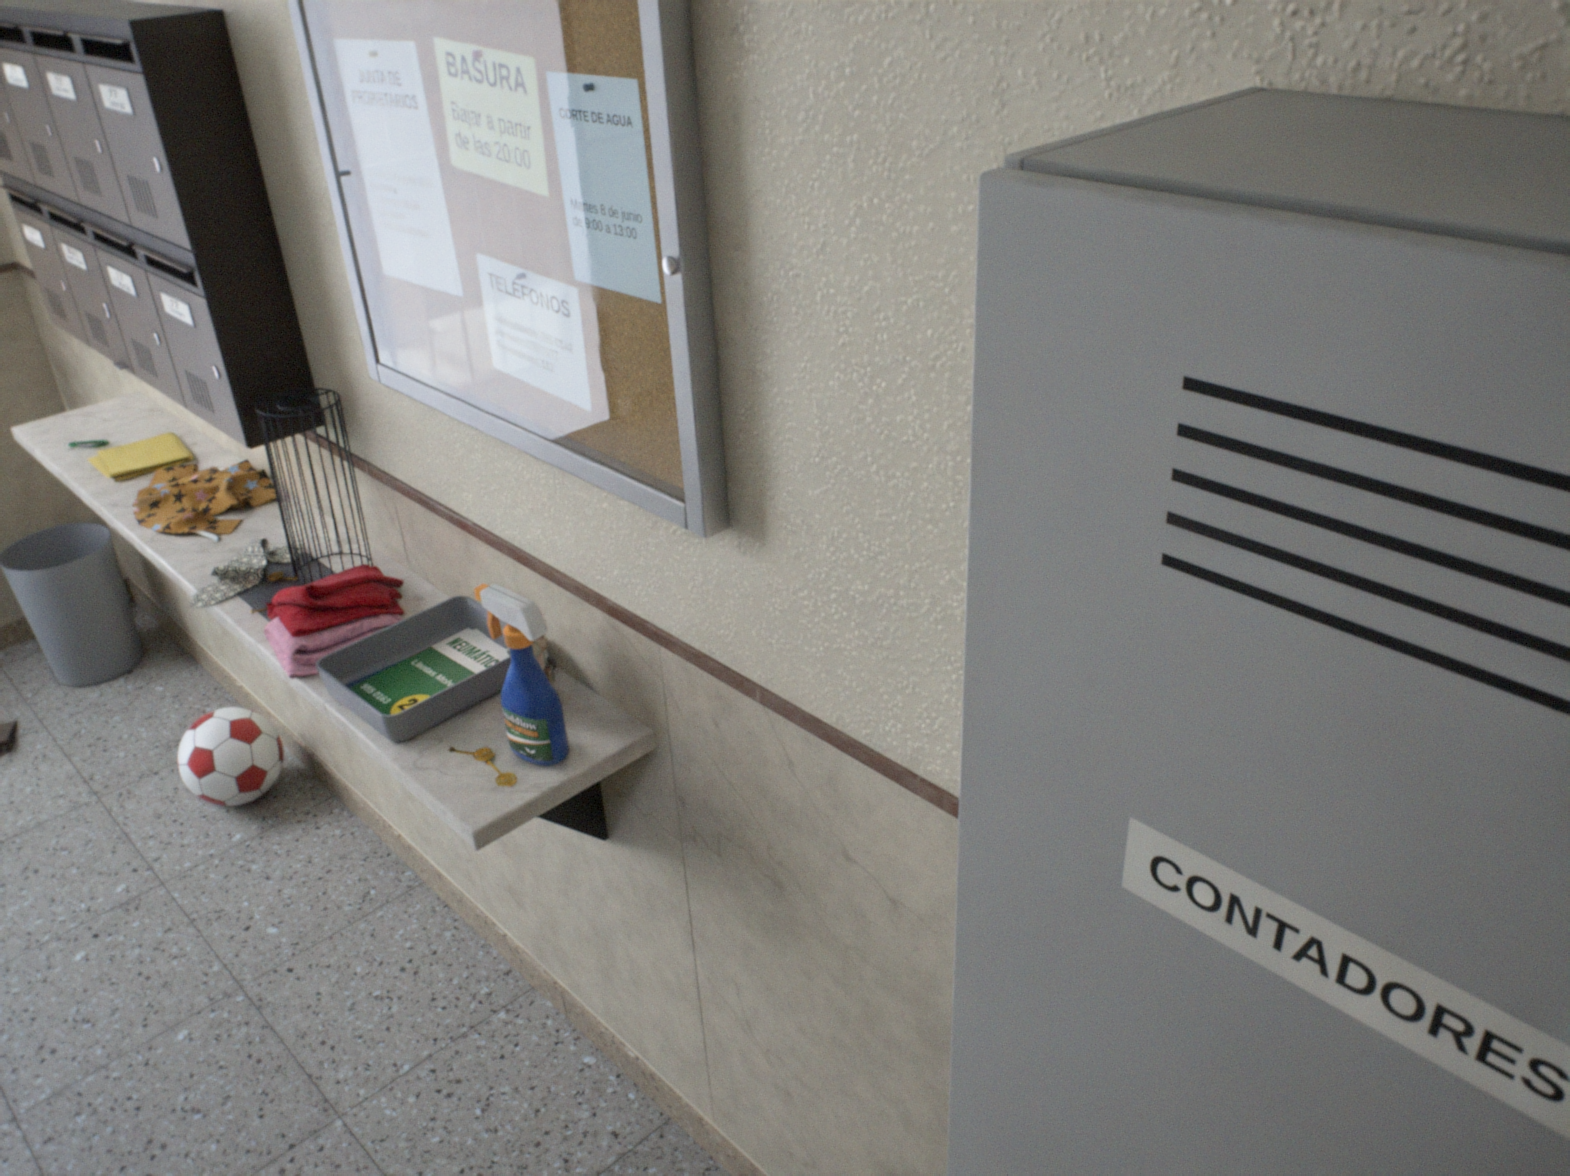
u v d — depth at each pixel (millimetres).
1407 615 509
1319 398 502
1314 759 569
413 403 1740
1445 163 541
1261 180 527
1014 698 699
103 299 2222
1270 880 615
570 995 2195
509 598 1444
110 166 1912
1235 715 592
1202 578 576
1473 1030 561
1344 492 509
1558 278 422
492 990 2302
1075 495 612
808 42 966
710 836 1581
